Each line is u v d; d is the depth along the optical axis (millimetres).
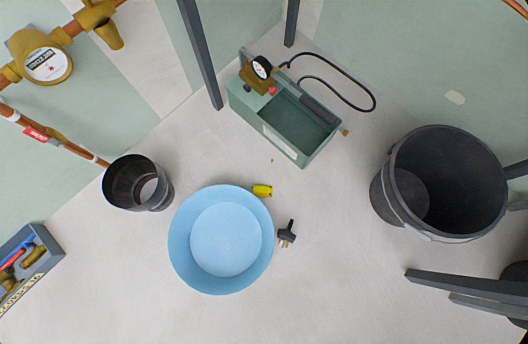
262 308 726
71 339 703
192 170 854
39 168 658
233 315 721
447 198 745
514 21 521
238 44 944
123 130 796
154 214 810
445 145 688
